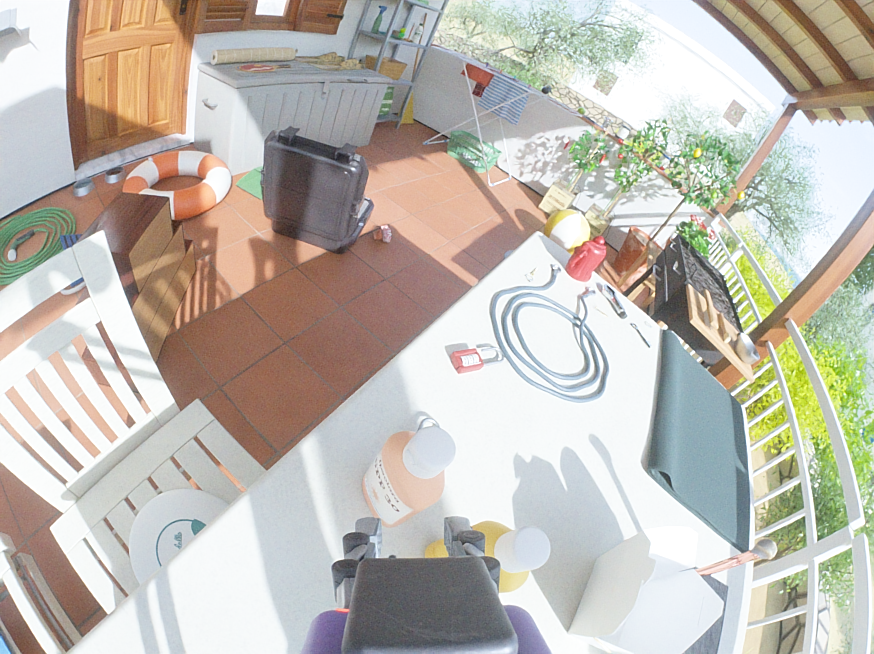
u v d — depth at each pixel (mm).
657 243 2754
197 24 1184
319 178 1252
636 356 709
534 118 2931
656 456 507
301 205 1368
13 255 820
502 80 2466
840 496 828
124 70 1155
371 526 156
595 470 468
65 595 382
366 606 55
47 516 487
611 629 232
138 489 424
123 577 316
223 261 1369
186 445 517
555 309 687
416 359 490
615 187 2856
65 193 1187
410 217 2117
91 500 363
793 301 927
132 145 1549
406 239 1946
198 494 458
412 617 52
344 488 340
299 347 1256
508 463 430
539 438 474
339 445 370
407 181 2440
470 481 396
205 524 428
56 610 260
